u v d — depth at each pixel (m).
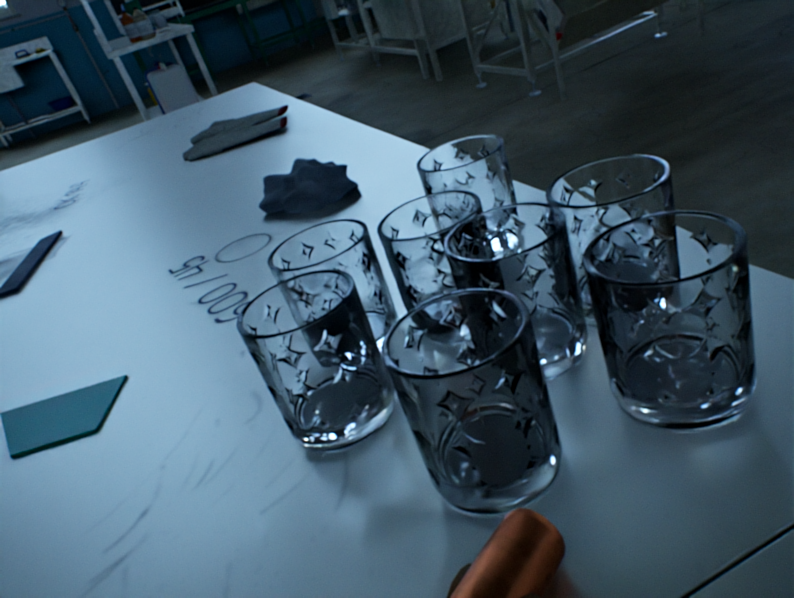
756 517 0.333
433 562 0.363
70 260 1.034
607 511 0.359
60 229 1.211
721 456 0.369
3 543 0.491
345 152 1.120
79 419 0.604
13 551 0.480
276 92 1.829
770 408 0.388
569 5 3.604
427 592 0.349
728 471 0.360
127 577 0.424
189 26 5.012
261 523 0.427
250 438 0.508
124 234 1.075
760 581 0.307
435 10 5.460
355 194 0.922
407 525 0.390
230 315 0.705
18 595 0.442
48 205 1.404
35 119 9.019
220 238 0.927
